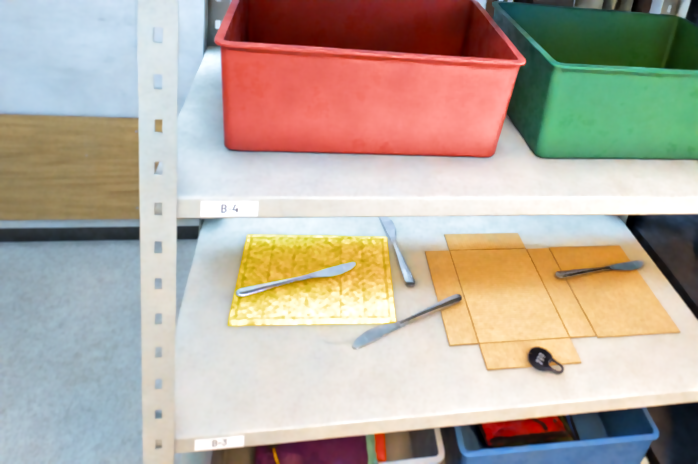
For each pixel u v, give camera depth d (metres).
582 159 0.856
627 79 0.815
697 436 1.273
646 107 0.842
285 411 0.812
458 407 0.856
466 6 1.013
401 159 0.784
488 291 1.078
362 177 0.731
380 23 0.991
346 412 0.823
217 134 0.774
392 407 0.841
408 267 1.101
